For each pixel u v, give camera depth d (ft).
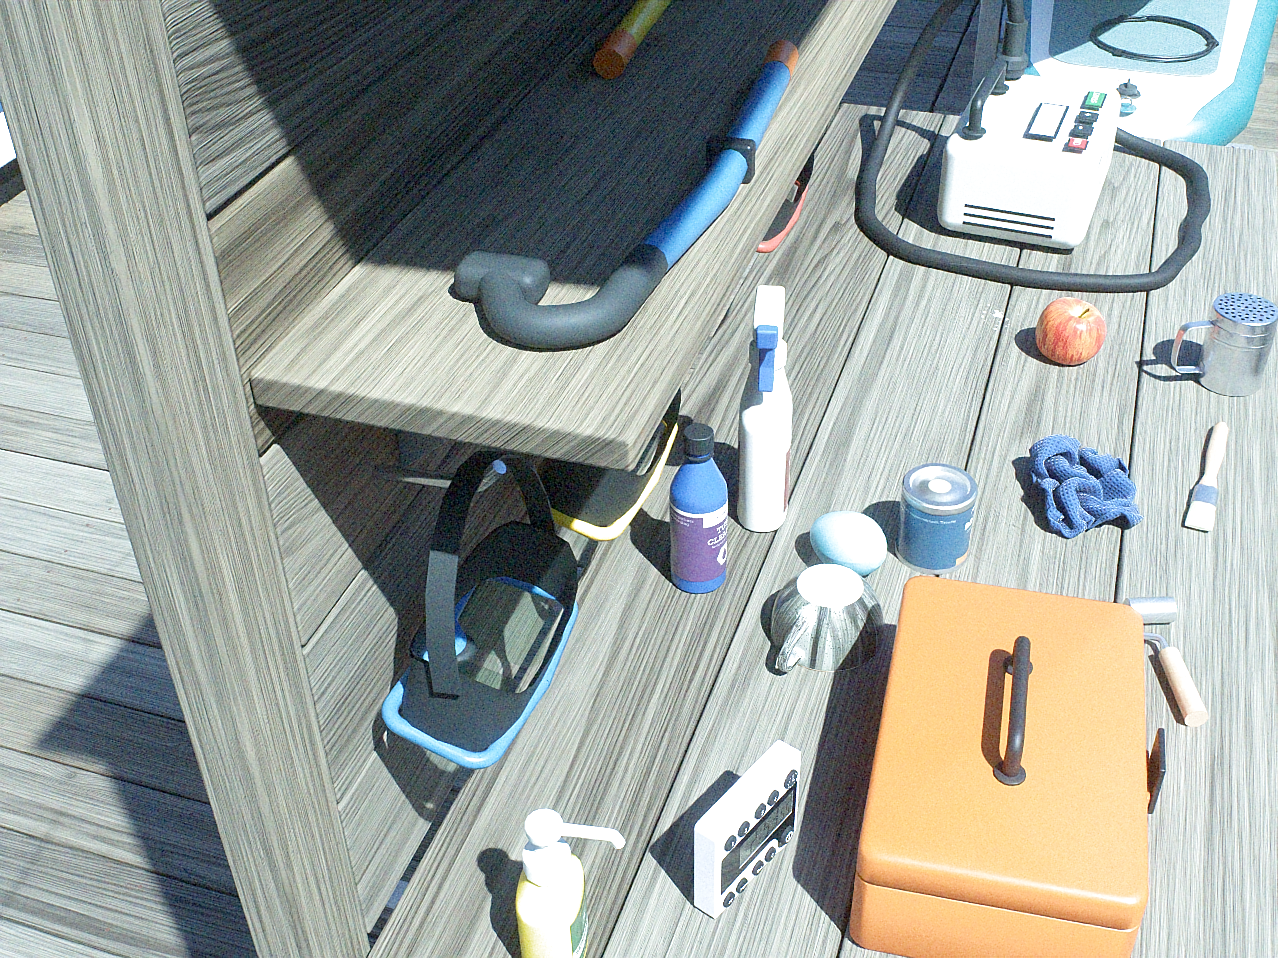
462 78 3.073
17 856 7.313
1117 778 3.309
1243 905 3.425
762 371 4.242
